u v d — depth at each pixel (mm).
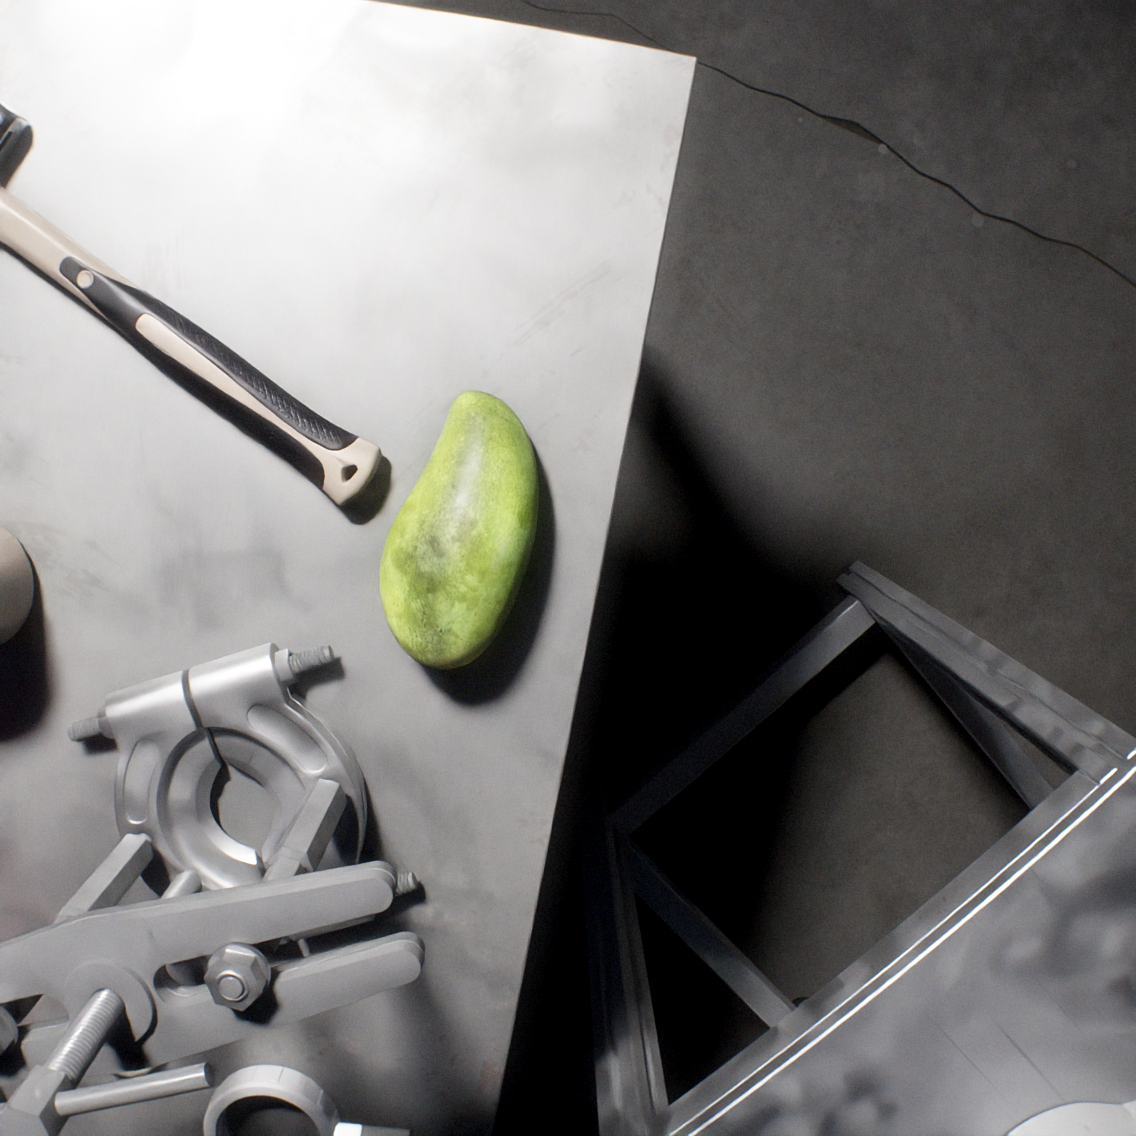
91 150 633
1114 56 1432
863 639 1549
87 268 621
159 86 628
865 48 1429
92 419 657
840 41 1427
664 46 1427
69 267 620
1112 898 740
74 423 657
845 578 1487
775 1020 1484
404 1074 725
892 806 1586
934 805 1587
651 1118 837
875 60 1431
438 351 656
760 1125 760
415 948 457
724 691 1556
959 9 1421
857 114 1442
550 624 681
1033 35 1427
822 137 1447
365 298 650
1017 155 1453
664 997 1625
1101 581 1543
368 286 649
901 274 1475
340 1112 729
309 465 640
